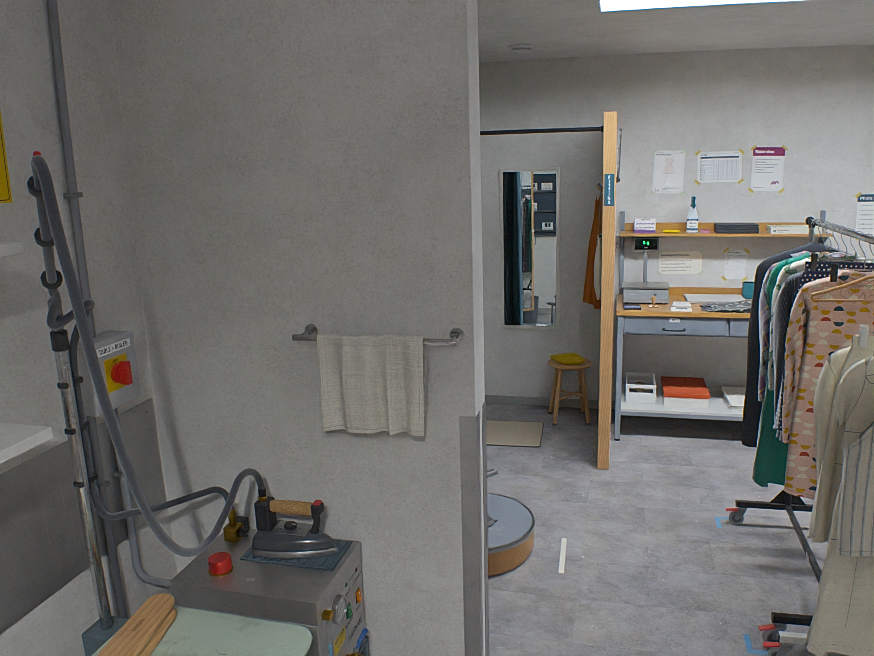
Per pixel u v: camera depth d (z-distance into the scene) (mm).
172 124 1730
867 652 2116
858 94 4515
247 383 1837
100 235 1703
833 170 4653
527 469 4370
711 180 4860
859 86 4503
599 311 5254
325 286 1722
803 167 4696
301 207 1693
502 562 3214
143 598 1887
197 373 1869
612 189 3958
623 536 3536
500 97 5094
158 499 1945
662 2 3122
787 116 4653
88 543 1500
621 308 4644
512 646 2739
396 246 1655
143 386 1879
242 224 1741
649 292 4780
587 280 4900
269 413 1840
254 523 1929
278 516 1904
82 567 1657
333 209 1674
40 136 1507
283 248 1728
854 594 2084
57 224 978
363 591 1889
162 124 1737
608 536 3542
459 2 1501
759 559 3269
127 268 1804
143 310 1868
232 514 1821
